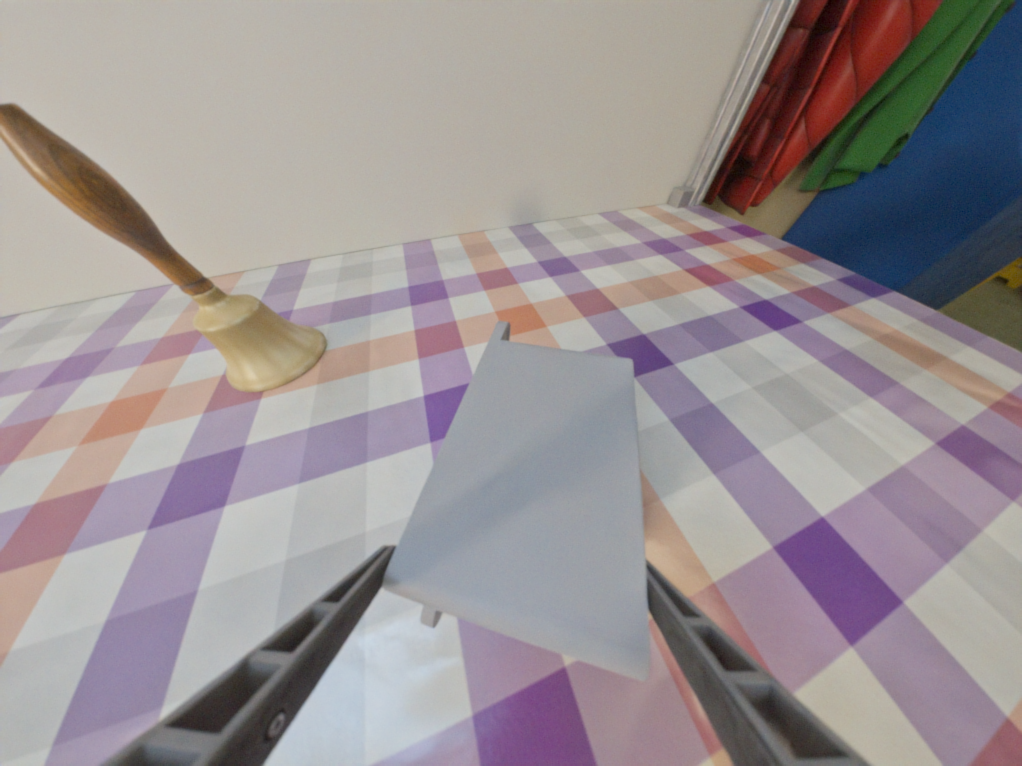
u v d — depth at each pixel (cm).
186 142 22.7
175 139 22.4
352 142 26.6
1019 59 53.5
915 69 58.2
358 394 19.2
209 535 13.3
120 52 18.2
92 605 11.4
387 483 15.0
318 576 12.2
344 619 5.4
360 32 21.5
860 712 9.0
